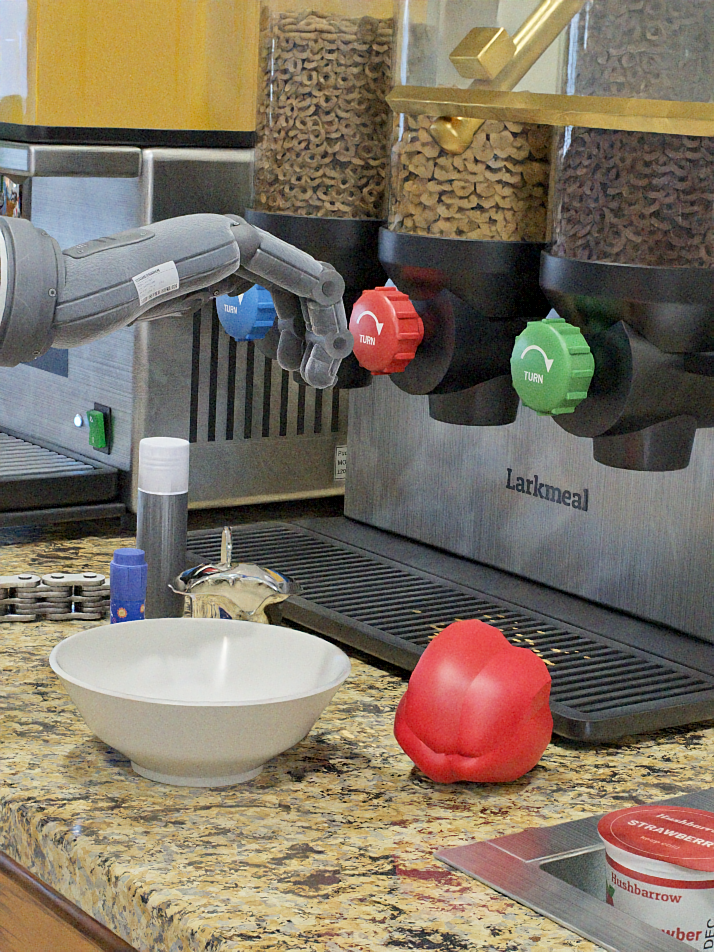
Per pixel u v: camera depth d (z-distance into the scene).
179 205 1.479
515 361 1.123
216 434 1.534
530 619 1.271
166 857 0.913
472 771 0.991
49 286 0.890
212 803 0.982
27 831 0.961
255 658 1.084
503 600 1.313
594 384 1.123
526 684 1.001
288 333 1.004
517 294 1.222
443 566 1.392
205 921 0.847
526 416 1.349
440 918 0.861
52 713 1.105
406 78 1.330
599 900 0.882
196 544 1.426
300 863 0.914
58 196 1.562
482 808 0.993
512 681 0.996
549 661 1.179
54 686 1.152
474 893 0.890
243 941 0.829
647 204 1.091
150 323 1.483
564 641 1.229
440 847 0.941
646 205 1.091
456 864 0.915
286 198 1.345
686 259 1.095
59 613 1.281
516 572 1.370
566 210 1.131
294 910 0.862
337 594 1.307
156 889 0.877
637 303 1.091
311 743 1.077
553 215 1.147
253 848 0.928
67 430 1.579
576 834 0.958
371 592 1.313
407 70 1.327
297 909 0.863
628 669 1.170
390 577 1.359
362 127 1.320
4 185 1.499
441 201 1.221
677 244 1.088
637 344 1.101
